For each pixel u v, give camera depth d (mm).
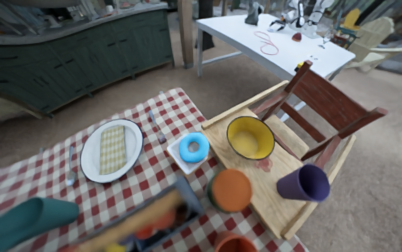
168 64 2093
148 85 1767
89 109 1503
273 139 369
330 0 869
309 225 836
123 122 470
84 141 437
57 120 1391
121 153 405
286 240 253
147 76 1894
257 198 328
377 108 328
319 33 3878
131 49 1496
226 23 1206
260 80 1880
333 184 1010
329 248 733
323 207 904
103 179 347
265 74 1981
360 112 366
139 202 335
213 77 1886
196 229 303
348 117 409
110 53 1379
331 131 1363
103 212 310
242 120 424
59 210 240
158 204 125
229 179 223
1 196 311
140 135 438
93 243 98
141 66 1746
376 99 1785
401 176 1032
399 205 890
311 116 1493
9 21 2283
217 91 1706
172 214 165
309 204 296
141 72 1961
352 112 390
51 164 374
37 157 379
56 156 393
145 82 1808
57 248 248
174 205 128
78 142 432
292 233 258
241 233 297
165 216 163
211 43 2400
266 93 543
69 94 1383
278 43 955
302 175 307
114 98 1616
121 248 197
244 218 318
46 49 948
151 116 504
